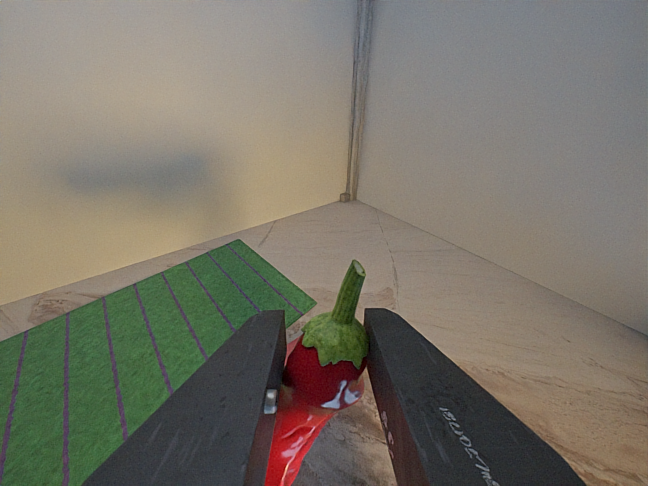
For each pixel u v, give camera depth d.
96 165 0.475
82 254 0.532
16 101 0.374
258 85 0.593
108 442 0.285
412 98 0.647
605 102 0.371
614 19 0.336
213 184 0.644
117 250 0.574
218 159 0.620
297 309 0.476
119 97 0.448
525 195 0.508
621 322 0.446
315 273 0.582
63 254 0.510
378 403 0.077
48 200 0.454
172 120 0.518
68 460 0.269
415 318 0.460
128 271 0.586
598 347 0.402
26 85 0.373
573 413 0.316
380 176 0.856
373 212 0.904
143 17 0.417
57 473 0.259
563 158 0.437
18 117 0.383
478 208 0.602
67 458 0.271
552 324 0.446
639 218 0.383
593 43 0.360
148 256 0.628
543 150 0.457
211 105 0.551
